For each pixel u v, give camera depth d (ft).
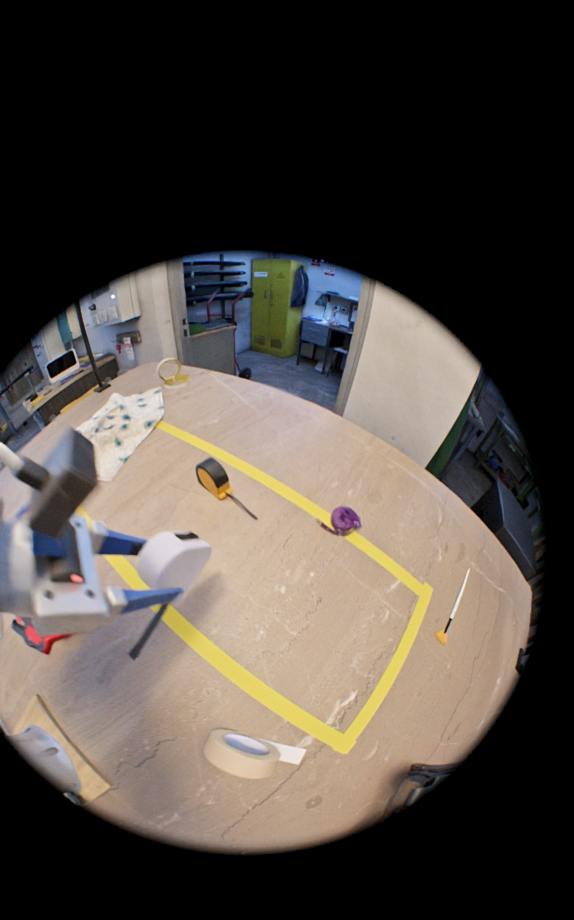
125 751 0.761
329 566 1.180
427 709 0.813
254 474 1.436
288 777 0.730
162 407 1.807
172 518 1.301
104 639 1.009
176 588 0.694
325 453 1.539
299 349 7.566
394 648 0.987
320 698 0.907
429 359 0.958
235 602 1.105
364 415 1.870
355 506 1.344
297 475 1.438
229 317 6.241
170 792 0.672
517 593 1.040
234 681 0.950
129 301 1.681
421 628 1.019
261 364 8.236
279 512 1.316
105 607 0.455
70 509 0.300
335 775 0.714
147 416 1.625
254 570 1.172
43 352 3.070
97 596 0.454
